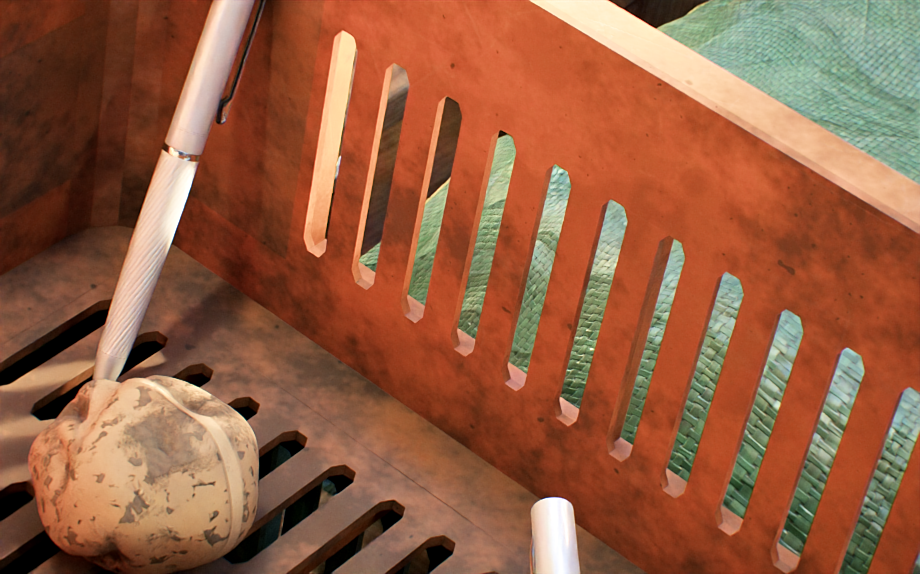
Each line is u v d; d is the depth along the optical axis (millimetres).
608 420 742
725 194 677
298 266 798
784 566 726
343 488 833
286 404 788
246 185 797
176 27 784
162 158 754
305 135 770
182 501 702
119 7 780
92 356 790
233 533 713
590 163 702
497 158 984
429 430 789
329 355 806
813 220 662
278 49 761
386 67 736
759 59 1021
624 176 697
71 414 728
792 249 671
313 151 771
